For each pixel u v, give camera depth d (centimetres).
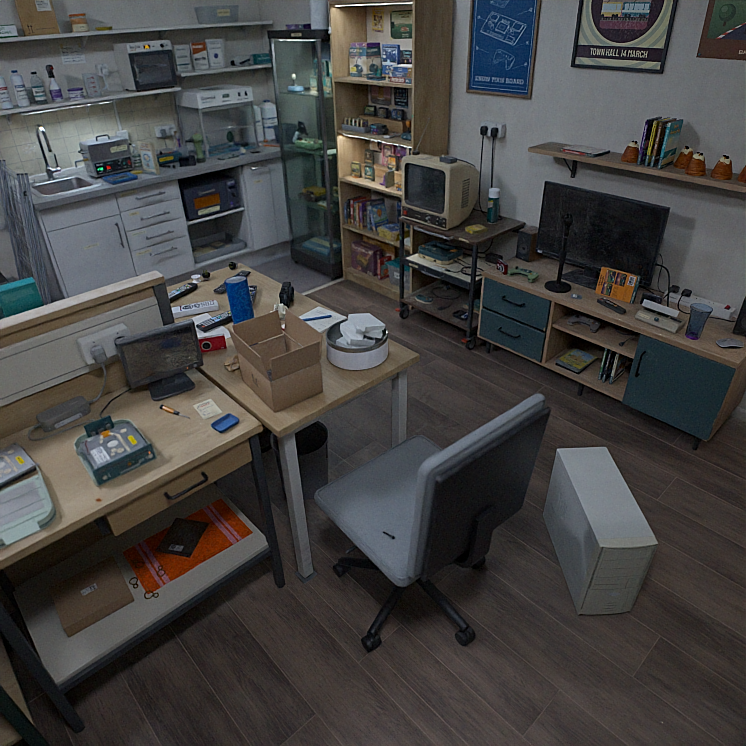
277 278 425.0
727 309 247.7
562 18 258.5
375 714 160.9
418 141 318.7
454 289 364.4
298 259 440.5
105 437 145.6
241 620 187.5
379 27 336.5
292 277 425.8
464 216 311.7
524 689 165.6
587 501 181.1
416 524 131.5
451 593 194.4
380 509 166.1
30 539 123.9
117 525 138.8
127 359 160.8
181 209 379.6
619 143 262.6
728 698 160.4
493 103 304.0
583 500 181.5
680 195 251.4
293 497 177.0
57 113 353.9
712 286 256.6
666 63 234.0
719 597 188.9
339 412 283.3
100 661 153.4
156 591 170.4
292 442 166.5
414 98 303.7
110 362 169.2
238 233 438.9
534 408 139.3
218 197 413.4
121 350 158.3
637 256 260.5
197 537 187.4
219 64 406.1
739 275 245.9
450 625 184.2
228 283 175.9
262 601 193.5
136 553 182.2
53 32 327.8
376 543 157.0
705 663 169.7
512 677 168.9
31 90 332.4
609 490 184.8
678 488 232.8
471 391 295.7
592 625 182.3
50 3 320.7
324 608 190.7
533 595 192.7
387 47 330.8
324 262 415.4
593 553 171.0
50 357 156.1
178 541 186.1
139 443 143.3
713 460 246.2
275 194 426.1
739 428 264.1
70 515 129.8
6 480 137.5
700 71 225.8
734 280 248.3
